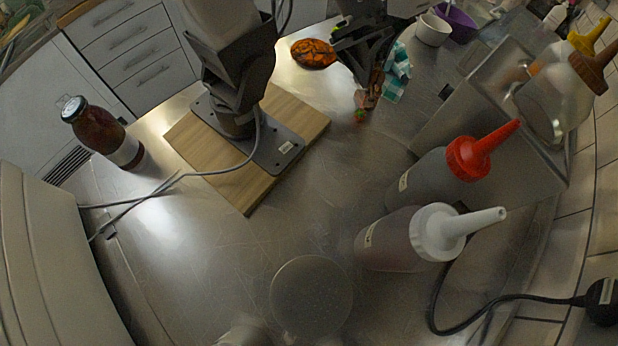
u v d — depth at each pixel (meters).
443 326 0.234
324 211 0.290
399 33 0.251
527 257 0.246
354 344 0.227
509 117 0.172
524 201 0.200
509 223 0.291
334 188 0.303
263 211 0.287
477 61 0.374
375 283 0.256
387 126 0.350
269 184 0.284
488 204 0.252
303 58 0.388
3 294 0.082
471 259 0.269
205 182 0.299
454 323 0.235
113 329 0.182
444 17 0.472
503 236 0.282
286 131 0.305
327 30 0.452
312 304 0.169
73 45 0.673
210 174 0.270
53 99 0.730
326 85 0.379
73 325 0.137
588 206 0.197
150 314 0.226
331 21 0.470
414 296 0.250
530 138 0.164
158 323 0.223
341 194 0.300
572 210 0.227
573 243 0.189
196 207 0.284
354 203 0.296
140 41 0.916
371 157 0.325
